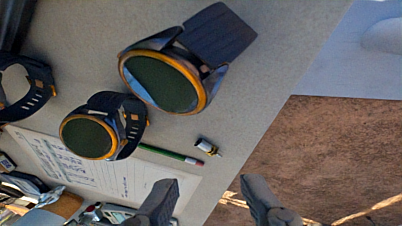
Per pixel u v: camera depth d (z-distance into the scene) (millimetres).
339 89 784
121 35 123
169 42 62
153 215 70
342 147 1020
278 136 1062
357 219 1526
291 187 1399
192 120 166
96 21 120
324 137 998
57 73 160
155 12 109
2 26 121
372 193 1247
